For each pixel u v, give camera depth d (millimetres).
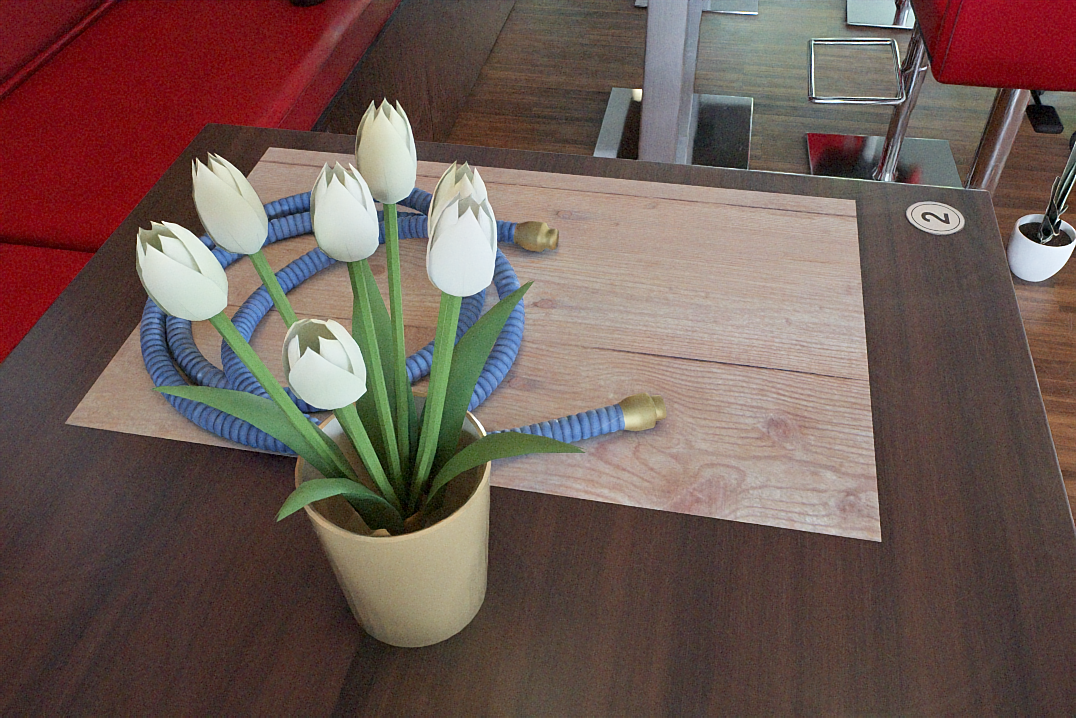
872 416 559
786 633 459
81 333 628
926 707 431
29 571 494
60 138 1462
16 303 1176
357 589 421
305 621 469
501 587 481
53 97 1555
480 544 429
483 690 441
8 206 1331
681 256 672
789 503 514
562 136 2784
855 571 483
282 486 531
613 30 3278
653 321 623
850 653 450
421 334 619
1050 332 2133
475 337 406
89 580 489
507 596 477
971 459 534
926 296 635
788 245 678
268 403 383
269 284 372
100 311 644
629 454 541
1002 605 467
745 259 668
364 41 1847
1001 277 648
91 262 683
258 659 455
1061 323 2154
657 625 463
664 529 504
